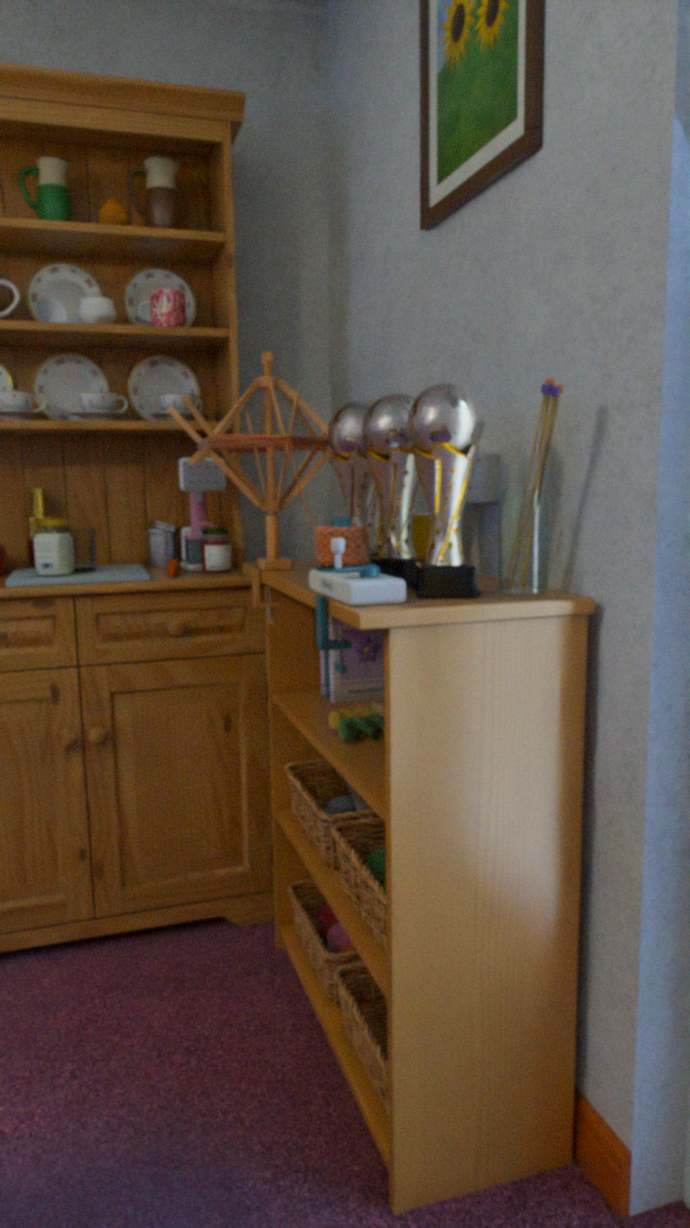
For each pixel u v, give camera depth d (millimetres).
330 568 1256
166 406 2076
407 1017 1204
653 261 1058
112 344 2121
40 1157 1363
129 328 1974
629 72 1080
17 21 2037
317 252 2326
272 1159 1351
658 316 1055
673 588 1103
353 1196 1278
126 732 1922
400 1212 1248
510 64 1336
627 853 1186
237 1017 1715
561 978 1275
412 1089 1224
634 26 1065
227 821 2020
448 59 1542
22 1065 1582
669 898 1174
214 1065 1573
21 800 1871
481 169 1428
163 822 1974
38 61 2062
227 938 2016
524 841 1221
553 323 1283
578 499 1248
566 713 1211
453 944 1210
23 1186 1307
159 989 1815
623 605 1160
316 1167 1334
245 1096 1492
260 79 2219
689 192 1028
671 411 1064
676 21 994
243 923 2073
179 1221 1240
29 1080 1542
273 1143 1384
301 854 1692
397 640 1117
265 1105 1469
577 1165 1329
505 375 1434
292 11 2218
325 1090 1503
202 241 2008
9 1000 1785
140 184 2138
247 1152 1366
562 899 1255
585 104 1173
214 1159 1353
